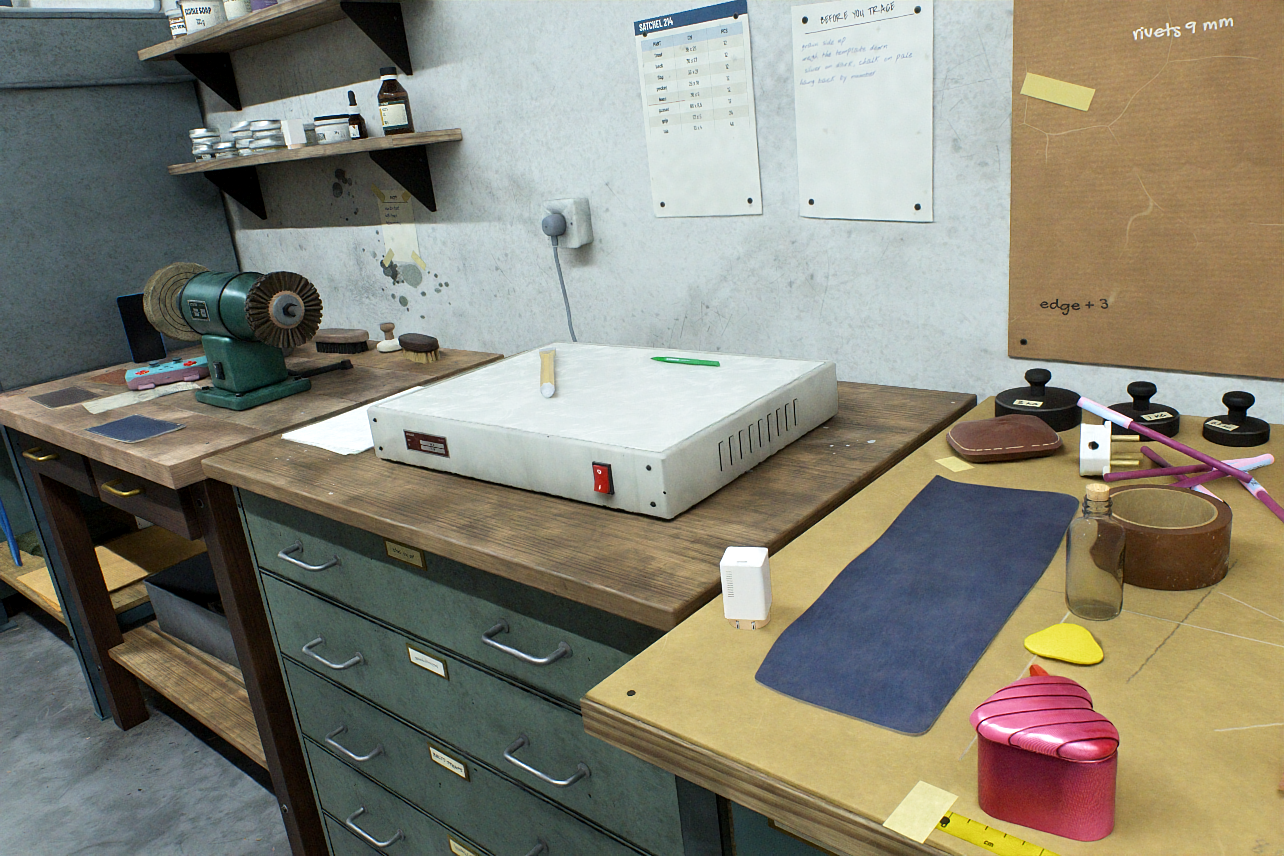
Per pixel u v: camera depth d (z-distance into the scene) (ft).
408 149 5.977
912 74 3.882
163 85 7.496
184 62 7.032
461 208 6.037
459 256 6.199
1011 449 3.250
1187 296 3.464
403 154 5.954
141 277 7.538
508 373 4.348
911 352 4.280
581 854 3.455
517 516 3.330
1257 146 3.189
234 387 5.604
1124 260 3.567
